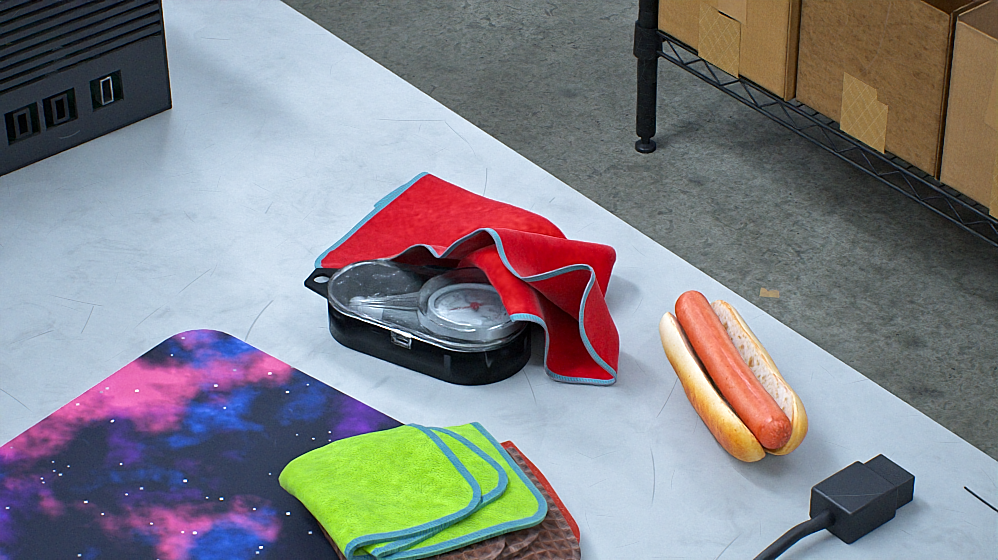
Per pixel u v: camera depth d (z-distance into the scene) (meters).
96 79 1.547
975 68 2.707
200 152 1.548
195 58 1.642
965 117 2.748
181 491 1.278
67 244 1.468
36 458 1.301
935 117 2.789
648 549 1.244
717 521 1.261
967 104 2.738
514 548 1.213
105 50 1.536
